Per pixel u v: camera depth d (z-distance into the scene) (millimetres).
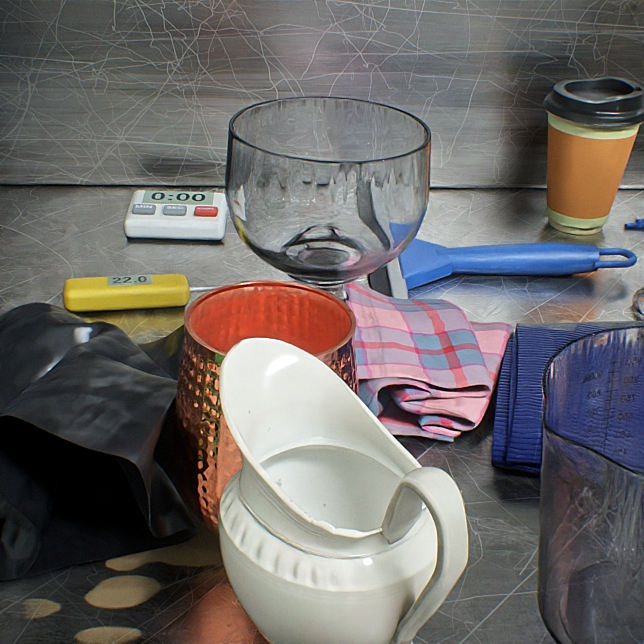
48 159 927
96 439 496
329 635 408
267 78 912
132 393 532
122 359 613
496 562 542
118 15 876
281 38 898
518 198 966
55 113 909
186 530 546
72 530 545
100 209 902
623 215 943
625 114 841
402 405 629
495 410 649
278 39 898
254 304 541
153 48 891
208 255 835
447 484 377
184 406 501
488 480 601
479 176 973
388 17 898
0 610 498
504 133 956
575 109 845
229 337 548
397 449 435
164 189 946
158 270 809
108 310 747
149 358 635
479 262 817
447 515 372
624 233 909
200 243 853
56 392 521
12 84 894
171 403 527
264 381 448
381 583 400
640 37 926
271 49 901
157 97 911
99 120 916
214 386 481
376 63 915
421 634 497
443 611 510
